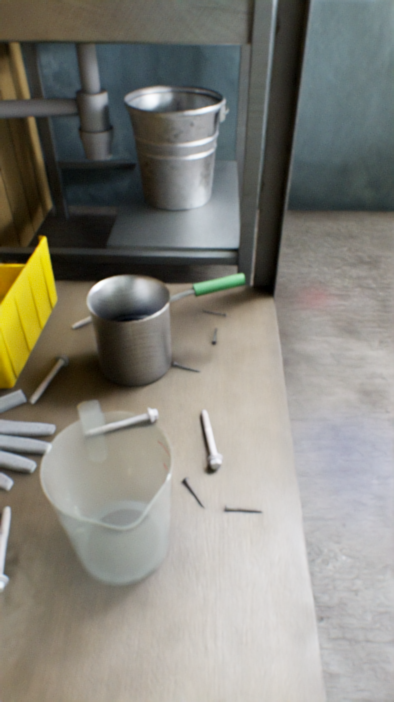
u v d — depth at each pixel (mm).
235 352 780
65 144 1474
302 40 657
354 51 1287
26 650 459
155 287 720
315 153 1462
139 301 750
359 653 620
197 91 1137
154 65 1326
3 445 631
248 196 914
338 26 1252
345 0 1216
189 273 1294
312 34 1266
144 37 766
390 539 735
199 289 701
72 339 804
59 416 678
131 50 1305
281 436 652
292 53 676
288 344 1076
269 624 477
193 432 657
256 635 470
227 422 670
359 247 1401
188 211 1140
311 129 1418
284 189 794
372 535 740
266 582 507
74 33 766
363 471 826
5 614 483
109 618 481
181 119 993
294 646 463
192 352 780
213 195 1208
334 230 1478
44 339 803
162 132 1014
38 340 801
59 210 1502
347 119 1397
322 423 906
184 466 616
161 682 440
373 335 1100
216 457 604
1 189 1222
